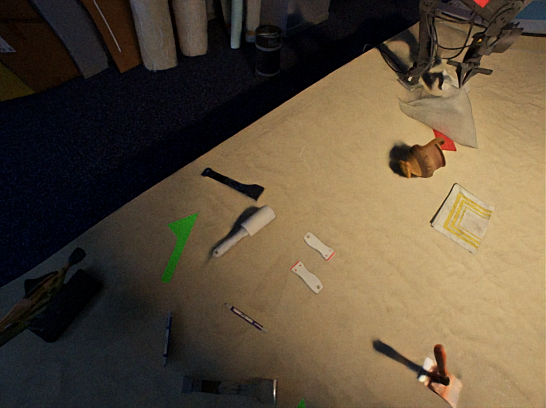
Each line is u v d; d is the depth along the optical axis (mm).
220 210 926
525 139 1165
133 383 668
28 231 1740
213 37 2927
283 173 1014
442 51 1494
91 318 740
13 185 1912
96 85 2486
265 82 2568
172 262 829
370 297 803
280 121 1146
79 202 1864
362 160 1059
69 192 1901
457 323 770
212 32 2980
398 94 1267
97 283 776
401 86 1299
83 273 787
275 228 901
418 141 1122
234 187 959
